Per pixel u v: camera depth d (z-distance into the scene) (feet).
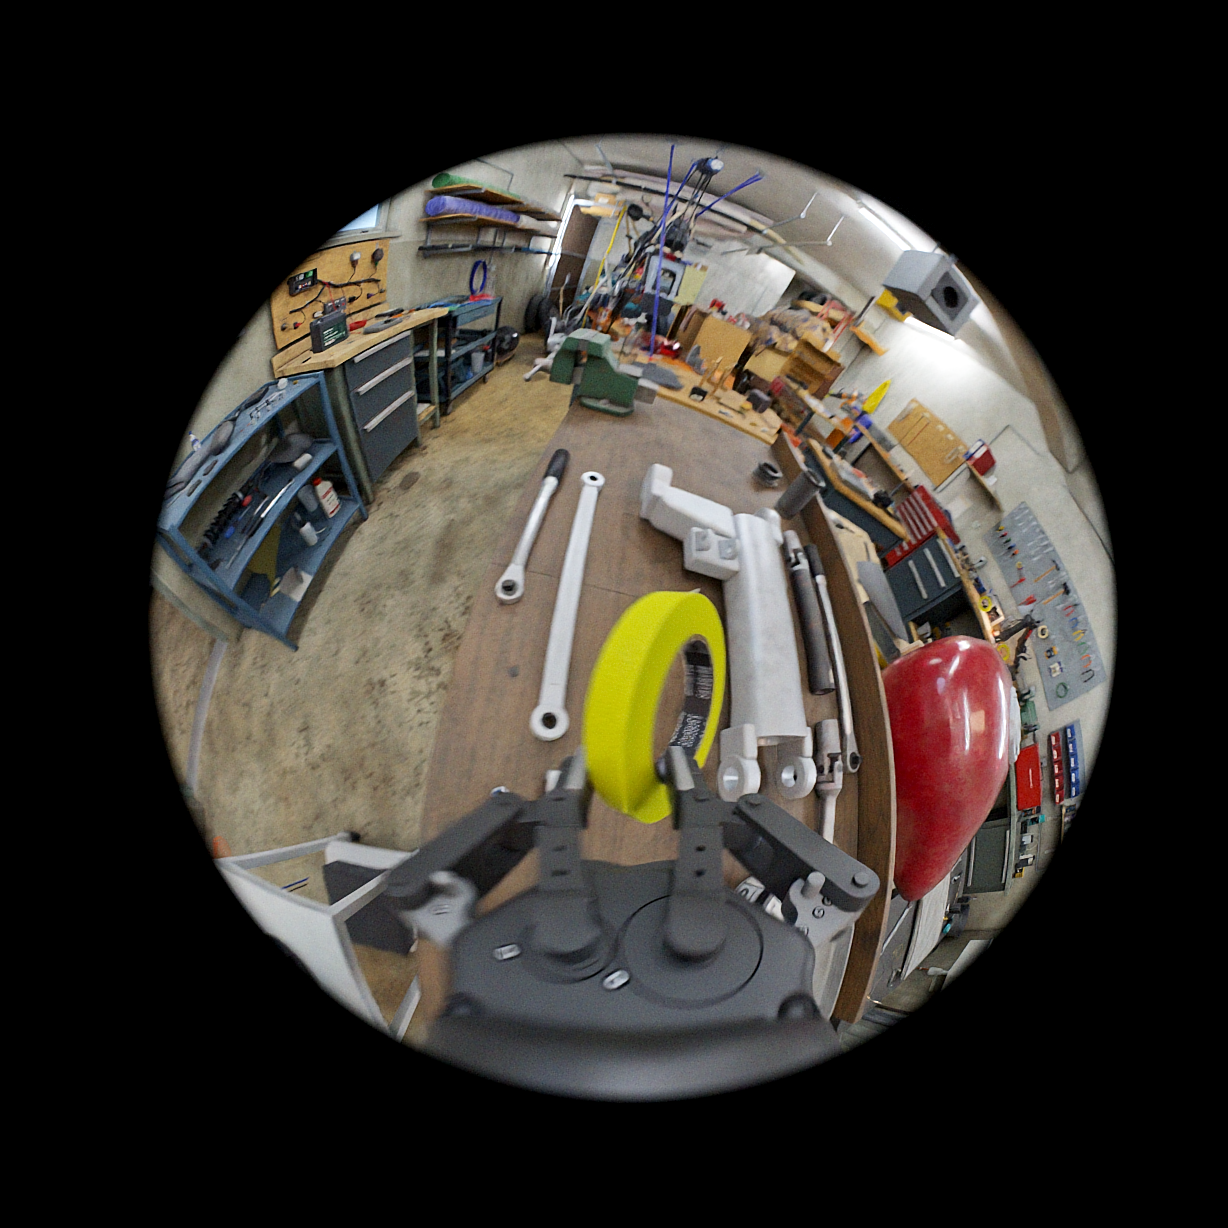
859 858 1.059
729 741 1.067
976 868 2.510
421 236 1.903
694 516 1.428
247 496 1.690
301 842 1.673
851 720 1.395
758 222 4.909
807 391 8.251
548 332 8.222
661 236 3.780
